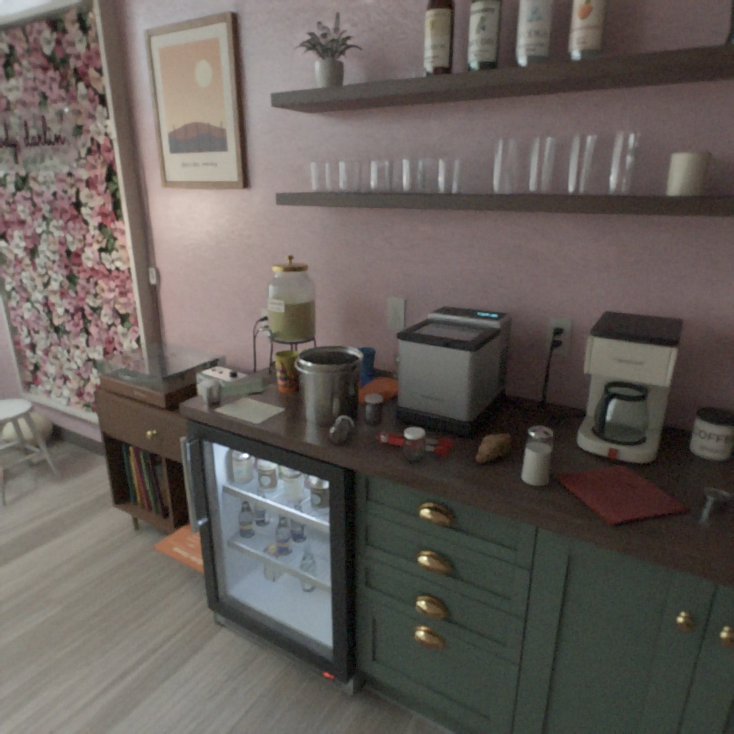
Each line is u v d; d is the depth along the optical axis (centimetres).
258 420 156.7
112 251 261.4
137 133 232.7
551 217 154.3
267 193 205.0
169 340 260.6
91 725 163.3
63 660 185.5
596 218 148.3
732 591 101.4
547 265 158.6
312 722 164.2
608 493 119.0
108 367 285.4
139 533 252.8
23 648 190.3
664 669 112.8
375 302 193.3
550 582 121.3
